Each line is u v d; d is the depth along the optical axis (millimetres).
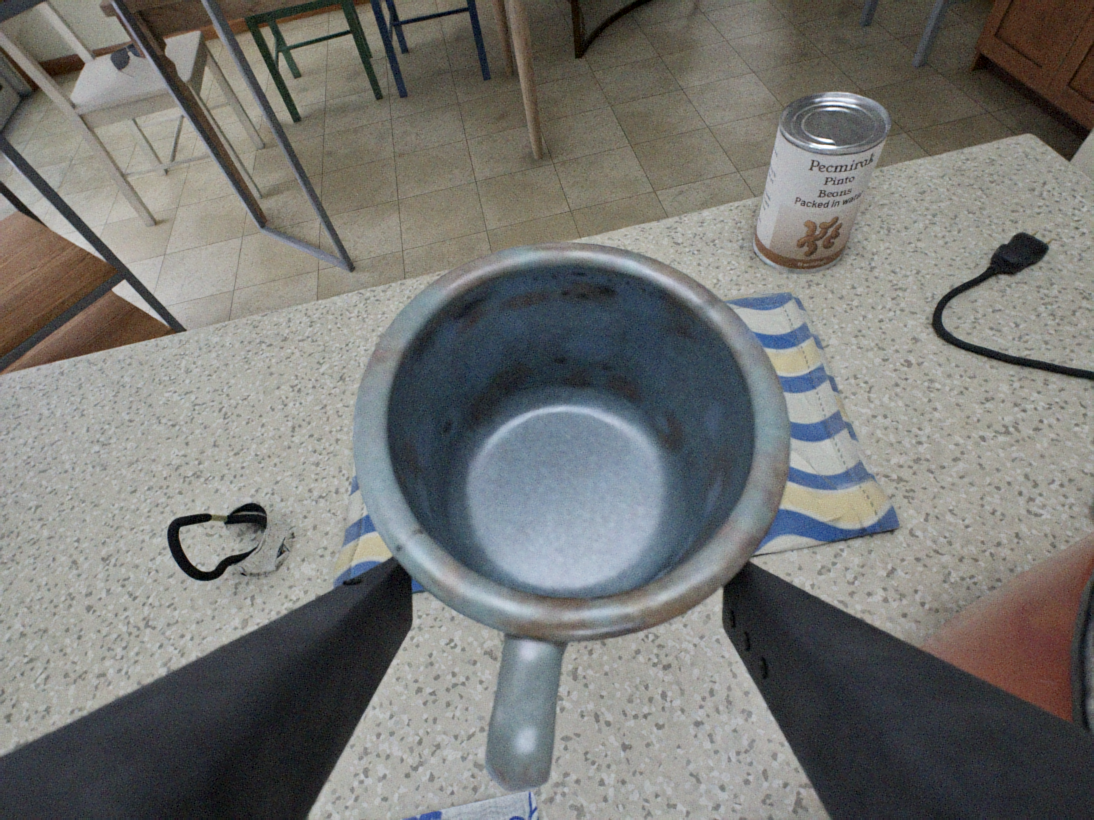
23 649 389
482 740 324
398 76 2545
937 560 346
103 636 387
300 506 423
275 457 451
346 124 2551
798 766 299
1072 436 378
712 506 149
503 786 117
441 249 1996
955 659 238
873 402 411
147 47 1639
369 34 3039
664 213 1952
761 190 1954
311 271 2019
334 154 2426
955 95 2108
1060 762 59
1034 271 457
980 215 498
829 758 83
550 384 198
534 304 164
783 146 421
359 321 523
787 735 99
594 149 2208
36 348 1582
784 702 100
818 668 87
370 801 315
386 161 2346
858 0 2582
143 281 2110
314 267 2029
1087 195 495
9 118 3019
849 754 77
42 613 402
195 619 385
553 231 1973
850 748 77
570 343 180
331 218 2177
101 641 385
